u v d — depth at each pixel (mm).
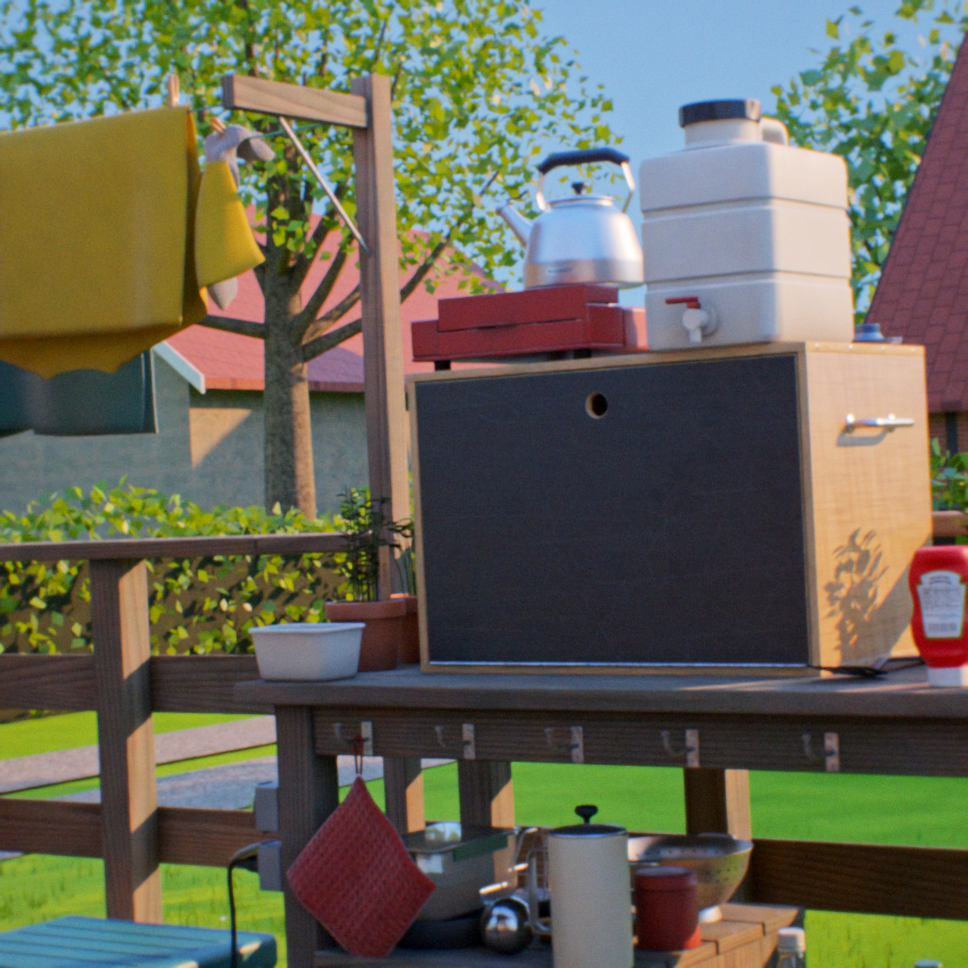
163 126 3371
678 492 2870
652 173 2864
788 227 2817
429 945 2998
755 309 2790
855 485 2863
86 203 3452
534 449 2988
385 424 3497
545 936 3016
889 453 2948
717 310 2818
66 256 3477
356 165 3514
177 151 3359
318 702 2997
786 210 2814
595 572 2942
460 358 3052
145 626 3994
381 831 2944
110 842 3973
